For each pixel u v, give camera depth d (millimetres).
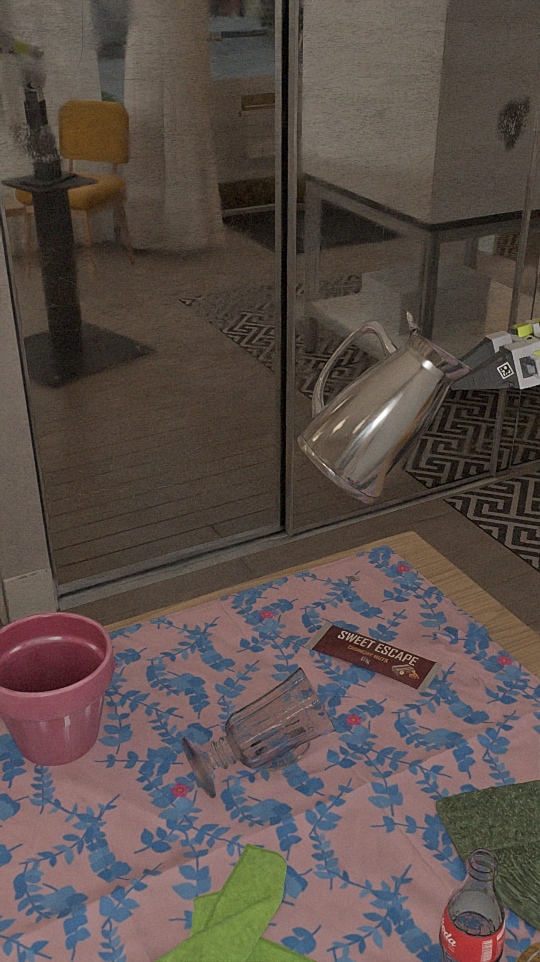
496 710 1125
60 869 937
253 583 1344
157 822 986
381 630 1254
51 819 989
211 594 1322
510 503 2969
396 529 2852
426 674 1168
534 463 3201
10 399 2161
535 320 1051
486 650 1219
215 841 960
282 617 1277
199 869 932
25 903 904
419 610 1290
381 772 1041
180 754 1066
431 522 2885
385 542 1433
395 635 1245
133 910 891
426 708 1129
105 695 1148
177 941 870
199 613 1285
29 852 954
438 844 962
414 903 904
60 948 864
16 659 1077
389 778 1033
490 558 2722
